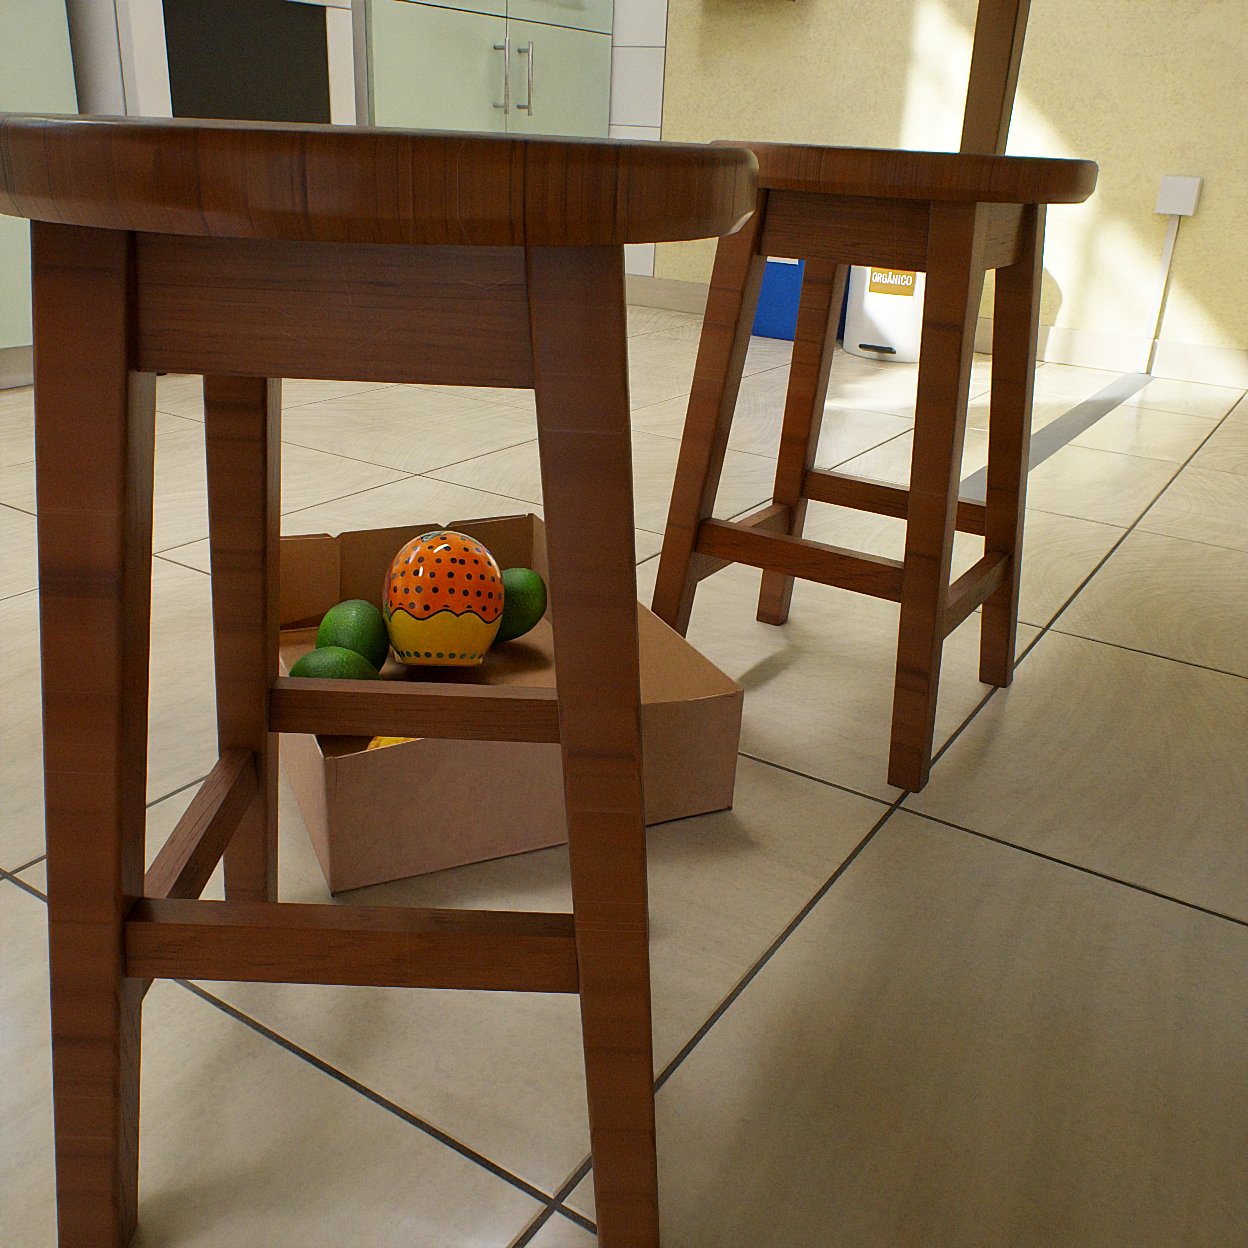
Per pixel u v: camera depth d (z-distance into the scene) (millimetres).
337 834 758
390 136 330
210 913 475
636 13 3168
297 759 843
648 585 1330
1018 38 1345
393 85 2592
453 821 797
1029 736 1031
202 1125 594
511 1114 610
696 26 3097
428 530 1173
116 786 445
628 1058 484
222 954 475
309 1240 536
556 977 480
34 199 352
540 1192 568
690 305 3345
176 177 330
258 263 393
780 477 1163
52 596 421
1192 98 2543
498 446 1870
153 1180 562
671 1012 687
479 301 398
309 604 1149
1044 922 784
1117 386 2575
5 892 761
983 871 836
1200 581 1430
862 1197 572
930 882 820
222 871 794
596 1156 500
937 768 971
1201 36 2500
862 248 865
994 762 985
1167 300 2690
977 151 1390
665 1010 688
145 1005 671
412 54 2616
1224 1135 619
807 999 703
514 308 399
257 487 597
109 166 334
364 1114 605
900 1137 608
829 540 1509
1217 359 2663
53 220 358
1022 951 754
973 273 828
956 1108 628
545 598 1108
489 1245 538
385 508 1548
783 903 790
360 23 2513
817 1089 636
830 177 804
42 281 387
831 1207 566
